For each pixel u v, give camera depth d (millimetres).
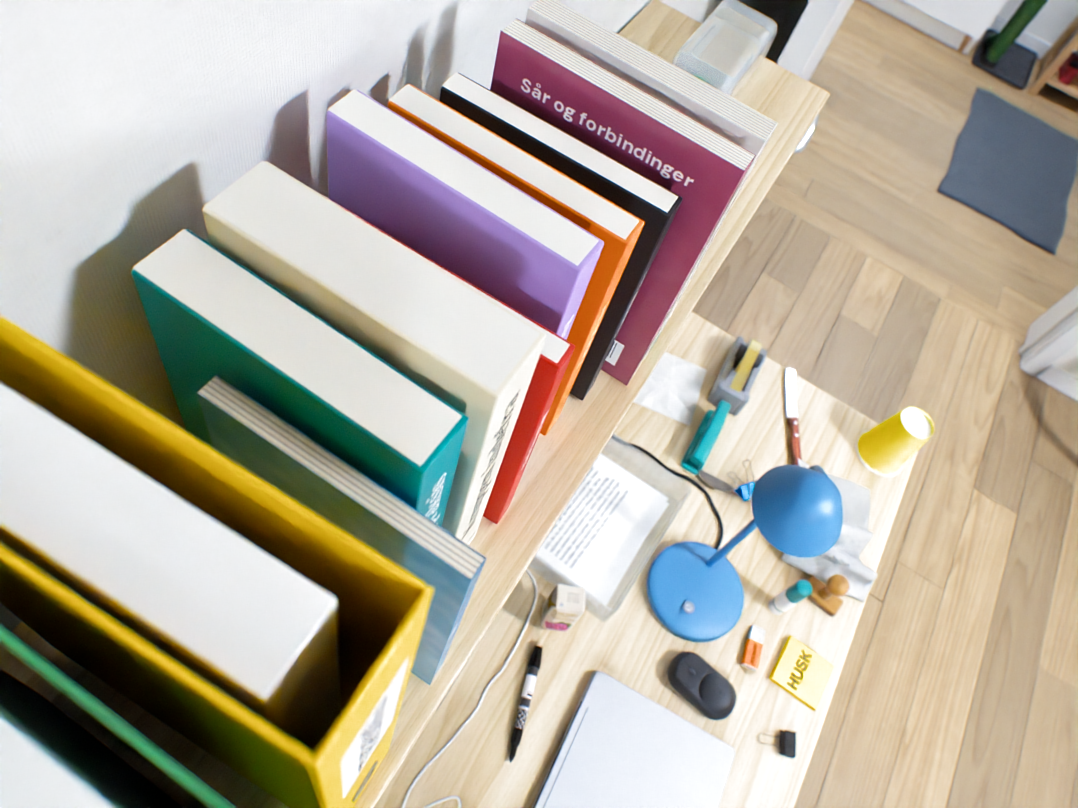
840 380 2484
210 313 355
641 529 1259
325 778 235
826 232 2822
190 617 222
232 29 377
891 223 2917
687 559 1234
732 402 1389
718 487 1322
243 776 467
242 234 363
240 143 429
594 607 1187
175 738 473
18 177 318
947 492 2344
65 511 230
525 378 381
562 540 1223
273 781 344
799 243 2766
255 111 425
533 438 478
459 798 1020
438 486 382
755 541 1297
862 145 3124
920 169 3118
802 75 1349
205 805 459
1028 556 2284
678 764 1080
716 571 1233
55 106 315
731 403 1392
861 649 2036
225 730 264
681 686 1128
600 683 1115
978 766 1940
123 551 228
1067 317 2521
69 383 257
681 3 1121
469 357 353
